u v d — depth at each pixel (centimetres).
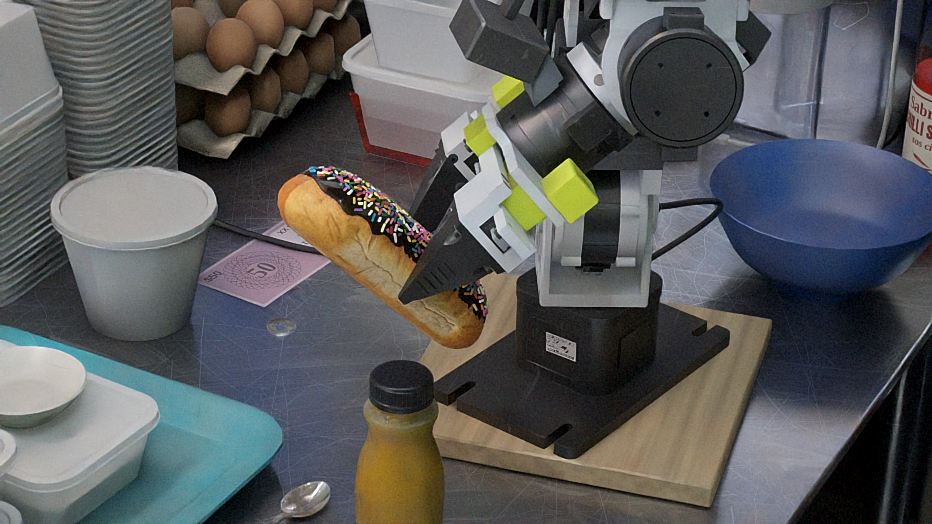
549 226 156.5
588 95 120.8
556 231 154.8
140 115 186.7
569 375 162.0
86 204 170.5
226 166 198.1
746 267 184.7
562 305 159.6
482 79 193.8
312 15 205.5
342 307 177.3
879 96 197.5
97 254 166.7
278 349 171.5
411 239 122.9
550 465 156.8
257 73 196.7
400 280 122.9
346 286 180.2
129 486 153.9
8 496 148.1
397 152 199.3
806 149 188.3
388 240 121.7
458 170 128.3
